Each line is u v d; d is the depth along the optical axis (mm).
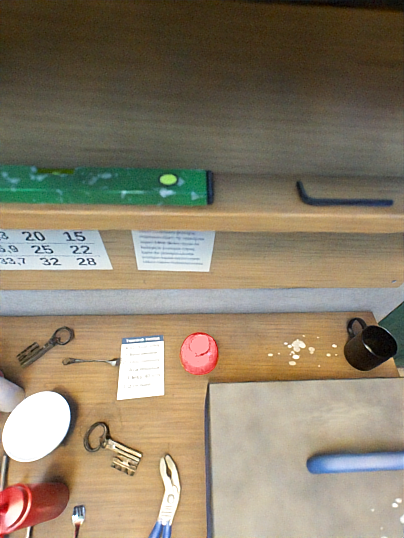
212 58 295
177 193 340
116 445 571
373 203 372
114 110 332
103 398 638
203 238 515
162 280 618
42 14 262
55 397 594
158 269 585
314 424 456
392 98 335
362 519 387
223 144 372
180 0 258
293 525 380
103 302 719
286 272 614
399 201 387
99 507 525
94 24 269
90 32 274
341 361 721
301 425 454
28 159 377
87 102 324
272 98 329
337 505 395
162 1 258
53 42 279
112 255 543
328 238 531
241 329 760
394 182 414
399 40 290
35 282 604
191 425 615
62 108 328
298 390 486
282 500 395
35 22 266
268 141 371
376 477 417
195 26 274
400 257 589
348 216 343
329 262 592
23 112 329
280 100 331
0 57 287
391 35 286
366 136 372
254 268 597
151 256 550
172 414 626
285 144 376
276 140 371
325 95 329
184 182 352
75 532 498
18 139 355
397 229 364
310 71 309
